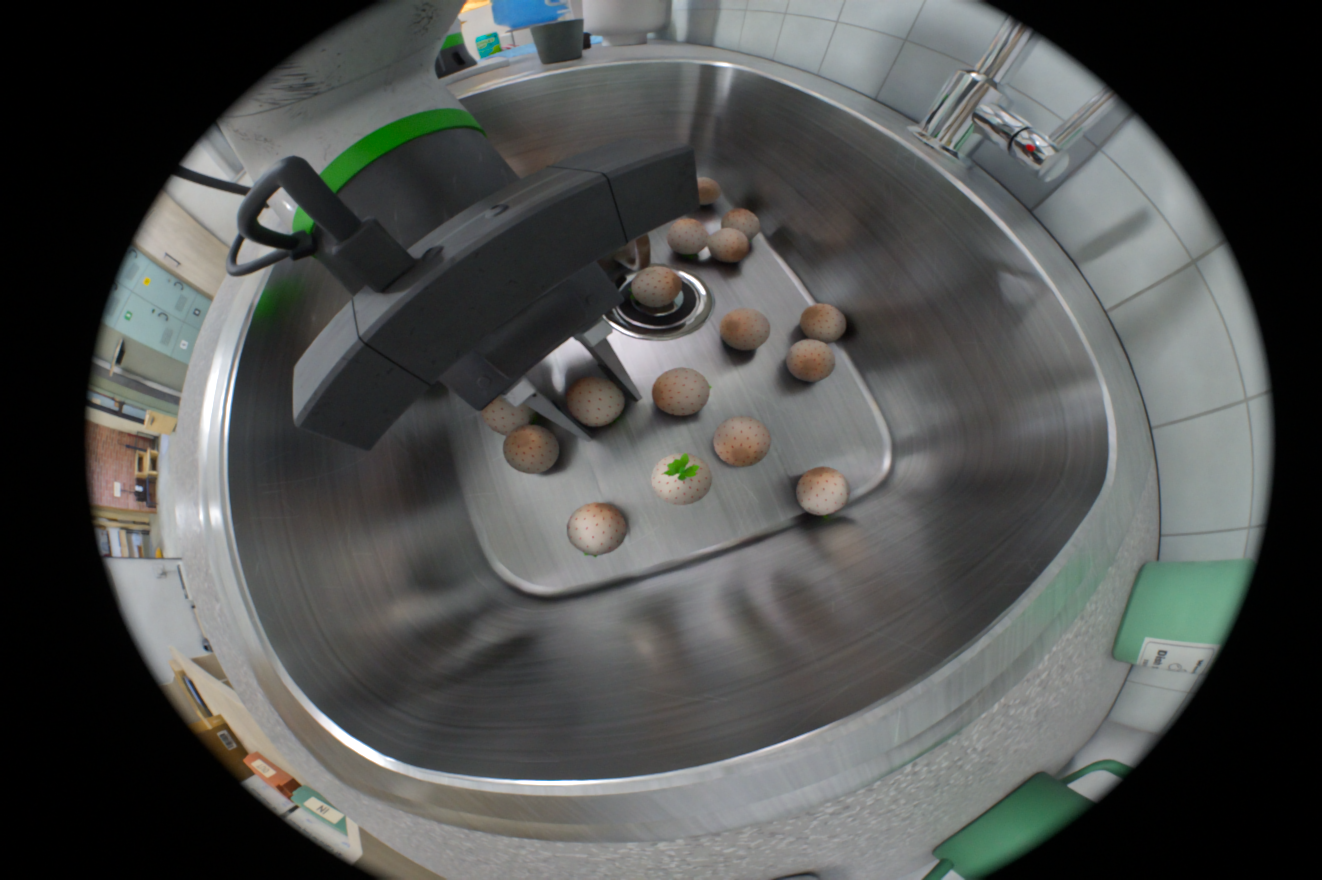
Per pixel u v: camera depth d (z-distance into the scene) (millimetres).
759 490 222
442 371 68
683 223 226
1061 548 54
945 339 156
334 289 112
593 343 170
